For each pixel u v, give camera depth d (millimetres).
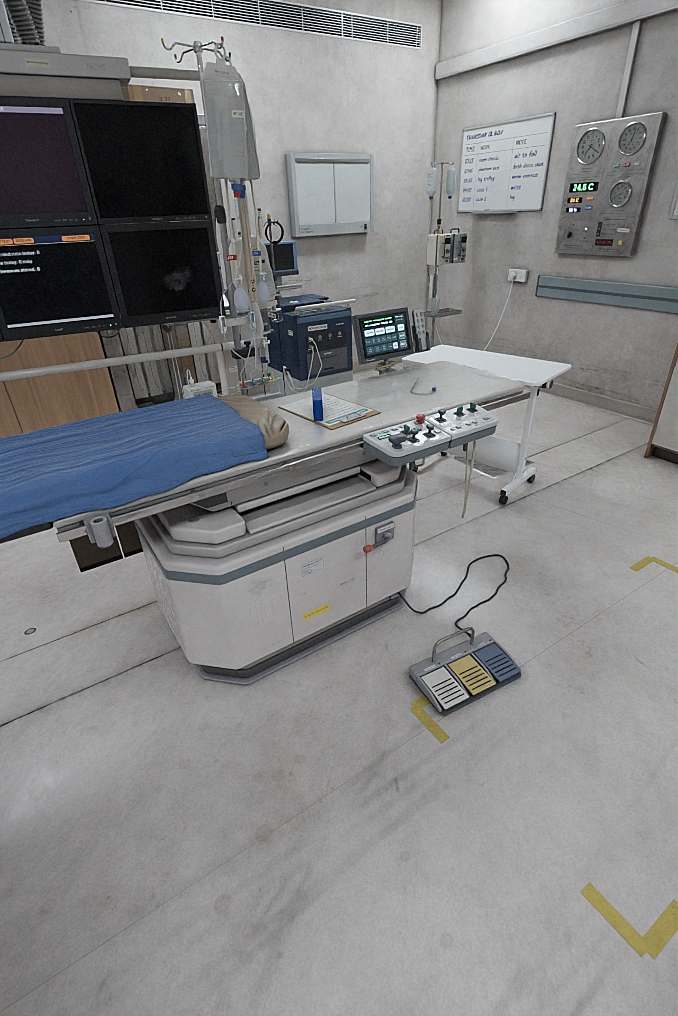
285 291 4352
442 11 4100
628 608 2062
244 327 4284
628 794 1421
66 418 3360
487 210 4226
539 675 1787
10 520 1201
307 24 3730
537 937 1153
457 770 1498
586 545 2446
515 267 4256
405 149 4423
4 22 1631
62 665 1903
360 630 2007
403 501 1829
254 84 3605
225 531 1527
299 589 1722
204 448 1413
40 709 1733
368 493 1779
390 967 1116
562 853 1299
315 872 1281
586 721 1624
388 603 2076
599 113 3384
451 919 1187
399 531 1885
